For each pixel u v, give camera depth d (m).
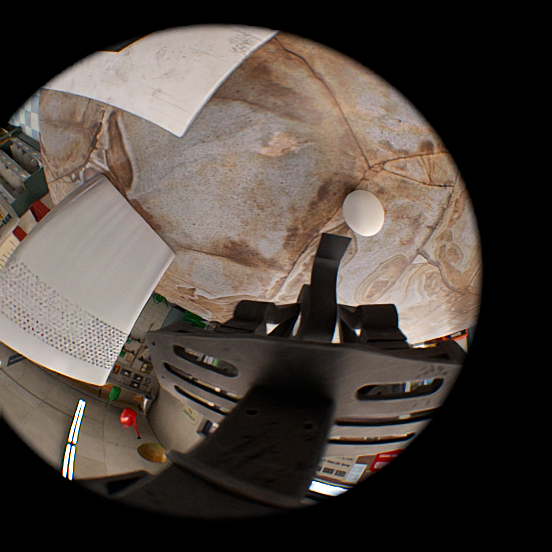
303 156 0.118
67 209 0.166
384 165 0.080
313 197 0.151
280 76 0.056
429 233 0.090
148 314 3.755
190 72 0.063
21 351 0.096
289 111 0.084
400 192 0.088
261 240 0.236
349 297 0.263
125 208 0.248
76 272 0.184
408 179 0.072
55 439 0.537
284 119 0.093
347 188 0.123
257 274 0.312
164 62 0.050
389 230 0.129
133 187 0.221
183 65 0.055
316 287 0.124
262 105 0.087
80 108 0.093
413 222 0.100
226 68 0.056
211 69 0.058
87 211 0.193
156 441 1.821
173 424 2.026
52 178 0.238
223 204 0.205
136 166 0.184
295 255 0.235
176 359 0.066
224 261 0.314
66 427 0.910
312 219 0.174
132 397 2.808
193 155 0.155
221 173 0.167
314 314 0.110
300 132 0.098
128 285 0.257
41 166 0.969
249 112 0.097
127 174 0.200
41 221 0.138
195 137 0.134
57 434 0.649
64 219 0.165
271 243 0.234
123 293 0.249
